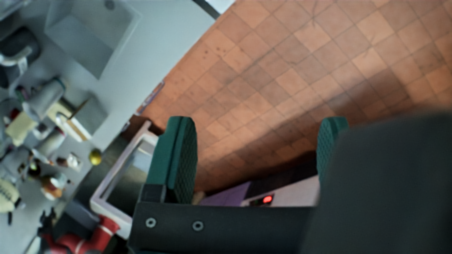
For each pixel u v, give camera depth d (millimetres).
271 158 2313
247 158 2422
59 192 1995
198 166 2771
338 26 1390
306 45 1543
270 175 2450
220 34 1696
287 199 1861
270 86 1835
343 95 1672
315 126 1923
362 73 1520
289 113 1931
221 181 2810
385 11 1224
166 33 691
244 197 2355
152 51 748
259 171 2486
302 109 1866
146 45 740
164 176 130
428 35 1197
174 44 707
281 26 1519
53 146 1208
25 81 1121
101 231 2065
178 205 113
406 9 1165
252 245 100
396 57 1365
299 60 1627
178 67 1998
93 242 1975
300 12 1420
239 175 2633
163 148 140
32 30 859
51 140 1205
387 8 1209
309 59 1597
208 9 623
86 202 5194
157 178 129
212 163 2652
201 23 638
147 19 678
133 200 4049
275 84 1810
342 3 1294
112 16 882
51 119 1261
